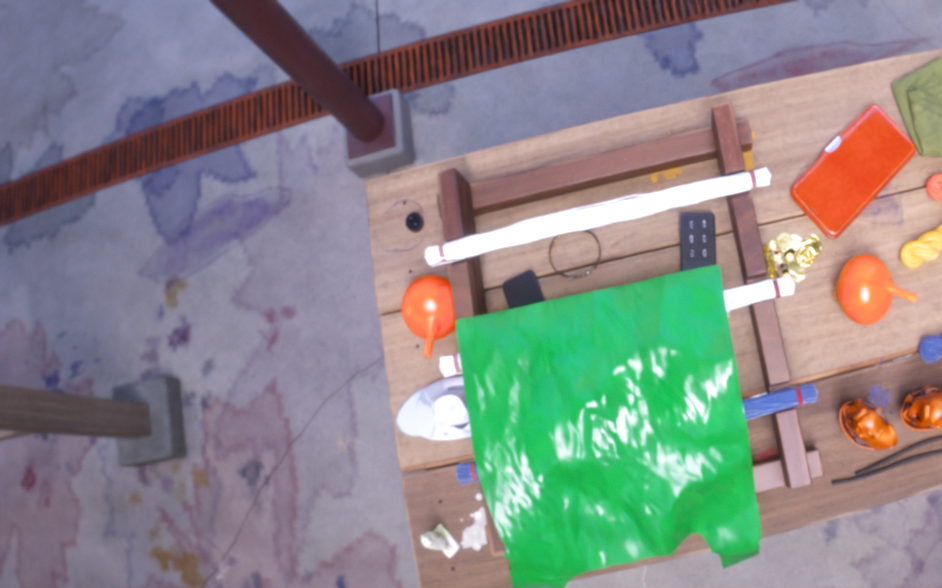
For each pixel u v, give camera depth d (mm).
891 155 971
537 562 823
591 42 1835
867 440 869
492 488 798
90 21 1858
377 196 968
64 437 1620
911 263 938
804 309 944
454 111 1798
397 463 1633
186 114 1799
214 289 1705
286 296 1705
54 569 1550
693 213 949
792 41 1839
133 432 1497
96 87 1815
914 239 963
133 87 1814
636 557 861
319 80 1390
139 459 1551
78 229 1732
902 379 928
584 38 1837
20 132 1789
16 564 1546
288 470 1624
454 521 889
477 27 1843
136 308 1692
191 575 1566
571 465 813
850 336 938
